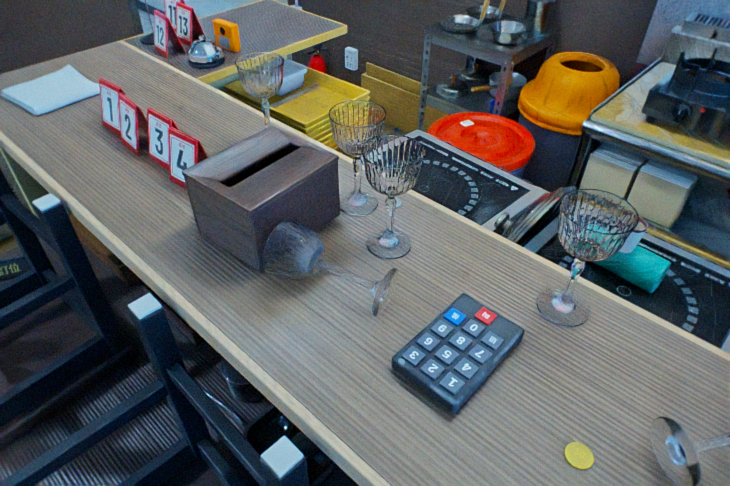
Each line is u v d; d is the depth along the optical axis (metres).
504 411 0.559
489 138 2.152
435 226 0.791
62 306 1.152
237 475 0.824
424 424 0.547
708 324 0.916
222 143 0.968
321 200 0.744
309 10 3.392
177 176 0.859
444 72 2.898
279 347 0.620
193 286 0.694
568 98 2.047
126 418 0.730
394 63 3.115
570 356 0.613
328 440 0.533
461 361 0.577
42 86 1.119
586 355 0.614
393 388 0.579
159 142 0.889
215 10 4.113
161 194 0.847
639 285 0.964
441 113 2.975
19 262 1.256
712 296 0.967
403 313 0.661
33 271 1.162
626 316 0.660
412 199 0.842
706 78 1.681
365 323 0.648
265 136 0.767
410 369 0.573
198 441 0.865
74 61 1.244
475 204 1.173
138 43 1.332
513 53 2.131
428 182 1.236
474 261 0.734
